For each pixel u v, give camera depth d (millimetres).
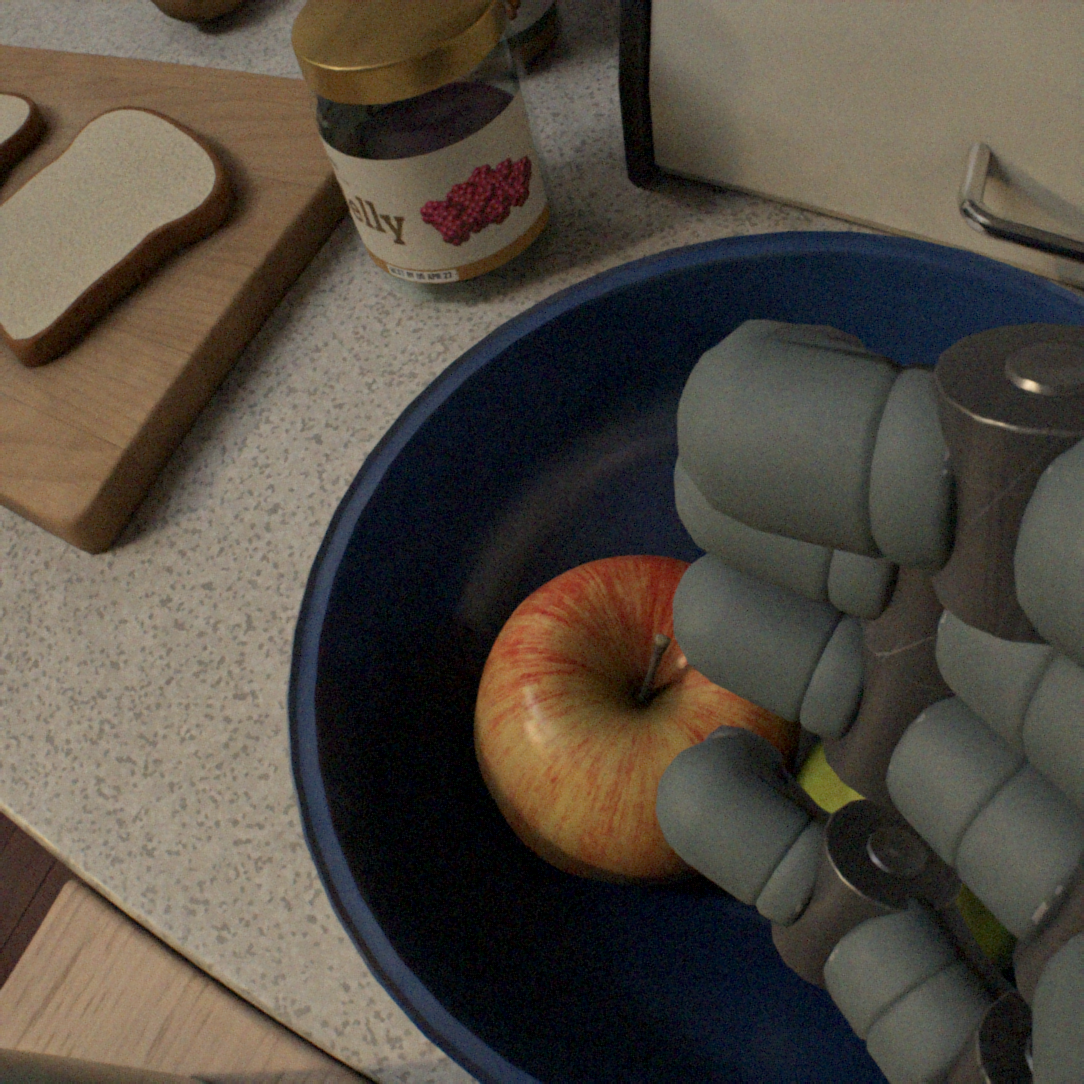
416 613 279
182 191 397
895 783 107
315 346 391
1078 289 381
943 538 67
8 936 1092
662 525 319
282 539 344
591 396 311
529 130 368
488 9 324
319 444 365
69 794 293
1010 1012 99
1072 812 93
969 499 65
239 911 272
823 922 114
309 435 367
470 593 294
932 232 384
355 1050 249
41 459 342
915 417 67
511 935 242
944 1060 97
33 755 300
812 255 298
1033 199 356
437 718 274
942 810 101
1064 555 58
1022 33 328
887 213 387
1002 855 95
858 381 69
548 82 469
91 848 282
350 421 370
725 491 74
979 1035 96
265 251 391
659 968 246
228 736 304
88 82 477
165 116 428
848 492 69
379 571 265
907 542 68
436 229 364
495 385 287
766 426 71
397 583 273
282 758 300
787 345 73
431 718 273
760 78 372
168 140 418
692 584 119
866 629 99
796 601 115
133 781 295
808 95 368
